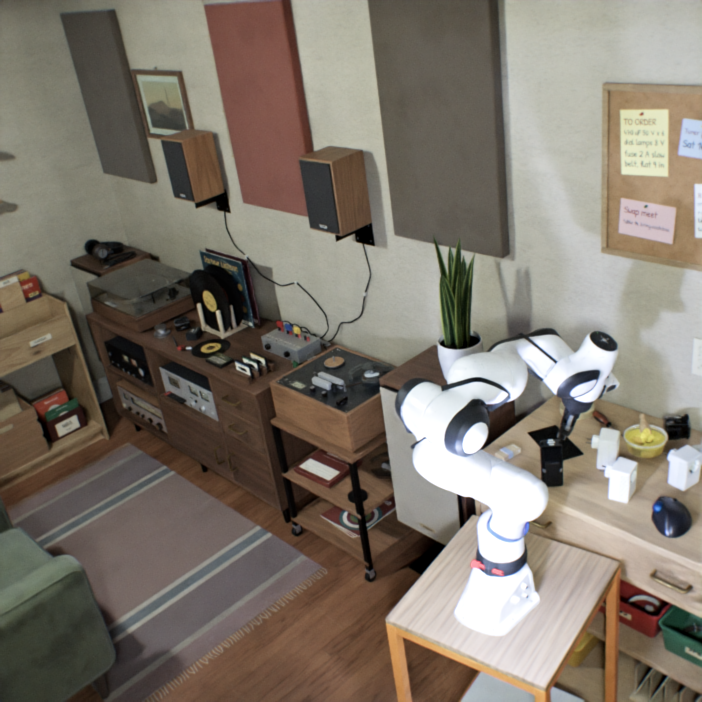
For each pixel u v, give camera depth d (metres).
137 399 4.227
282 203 3.406
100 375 4.817
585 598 2.056
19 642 2.556
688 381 2.411
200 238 4.097
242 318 3.712
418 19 2.515
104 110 4.166
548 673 1.877
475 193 2.638
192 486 3.974
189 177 3.568
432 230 2.845
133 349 4.105
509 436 2.542
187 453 3.996
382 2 2.588
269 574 3.361
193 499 3.881
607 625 2.242
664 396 2.494
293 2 2.939
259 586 3.308
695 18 1.978
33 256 4.362
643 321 2.437
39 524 3.880
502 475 1.904
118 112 4.072
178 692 2.906
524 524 1.967
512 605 2.026
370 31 2.735
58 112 4.253
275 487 3.462
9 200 4.202
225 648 3.053
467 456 1.681
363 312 3.393
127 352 4.084
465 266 2.700
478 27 2.373
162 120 3.879
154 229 4.407
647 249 2.315
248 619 3.158
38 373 4.553
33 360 4.066
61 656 2.676
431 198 2.786
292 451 3.470
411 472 2.949
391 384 2.850
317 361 3.310
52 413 4.298
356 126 2.970
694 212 2.170
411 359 2.973
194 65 3.529
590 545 2.234
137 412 4.275
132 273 4.364
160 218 4.309
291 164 3.256
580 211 2.437
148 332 3.900
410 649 2.928
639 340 2.475
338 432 2.999
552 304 2.659
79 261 4.442
